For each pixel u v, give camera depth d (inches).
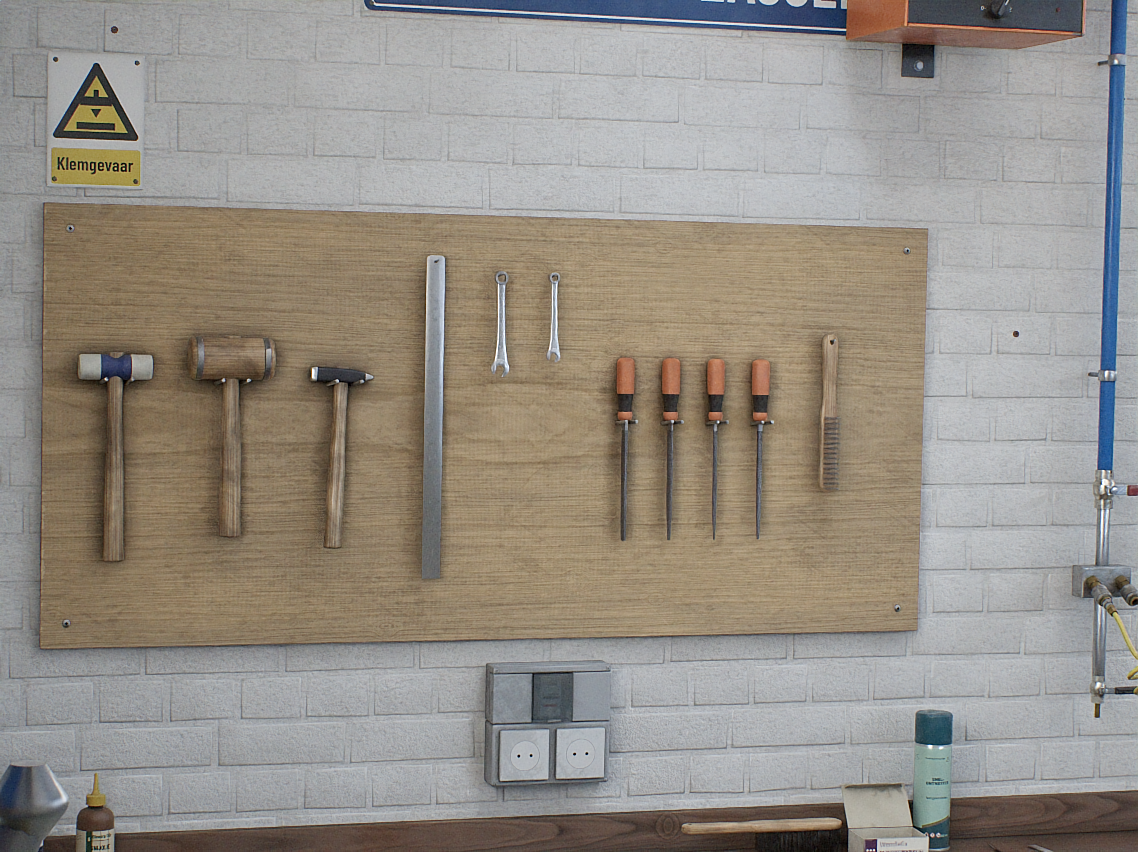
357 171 156.55
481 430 158.72
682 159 162.55
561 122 160.20
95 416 151.68
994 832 170.59
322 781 157.94
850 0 162.03
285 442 155.13
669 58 161.93
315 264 155.06
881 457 166.80
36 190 150.83
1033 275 170.43
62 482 151.33
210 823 156.05
